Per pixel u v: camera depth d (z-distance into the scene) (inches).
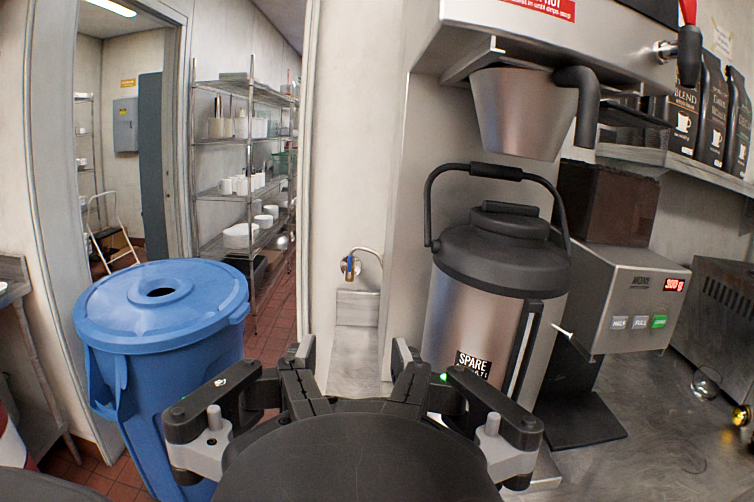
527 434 3.91
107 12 90.52
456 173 22.36
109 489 41.69
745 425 19.22
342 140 32.43
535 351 16.03
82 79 112.38
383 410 3.92
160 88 76.98
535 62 13.23
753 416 19.03
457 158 22.06
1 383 36.45
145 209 86.80
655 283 17.68
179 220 78.99
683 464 18.33
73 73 35.89
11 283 33.14
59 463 41.64
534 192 22.91
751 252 37.71
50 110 31.79
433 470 2.02
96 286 40.27
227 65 96.23
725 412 22.60
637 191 20.41
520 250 16.03
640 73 11.07
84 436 44.58
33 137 29.58
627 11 10.26
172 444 3.50
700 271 30.82
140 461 39.40
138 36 121.28
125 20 103.33
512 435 4.08
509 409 4.50
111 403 35.16
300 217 33.81
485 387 5.21
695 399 25.27
